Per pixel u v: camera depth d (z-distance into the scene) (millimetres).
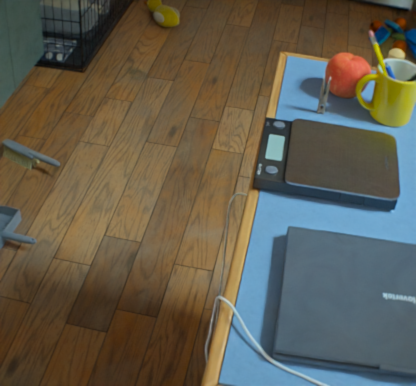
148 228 2224
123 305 1971
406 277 841
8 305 1940
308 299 806
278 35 3317
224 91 2886
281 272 869
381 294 817
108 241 2168
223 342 780
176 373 1800
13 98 2769
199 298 2008
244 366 754
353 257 864
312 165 994
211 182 2420
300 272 840
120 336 1884
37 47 2780
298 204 971
